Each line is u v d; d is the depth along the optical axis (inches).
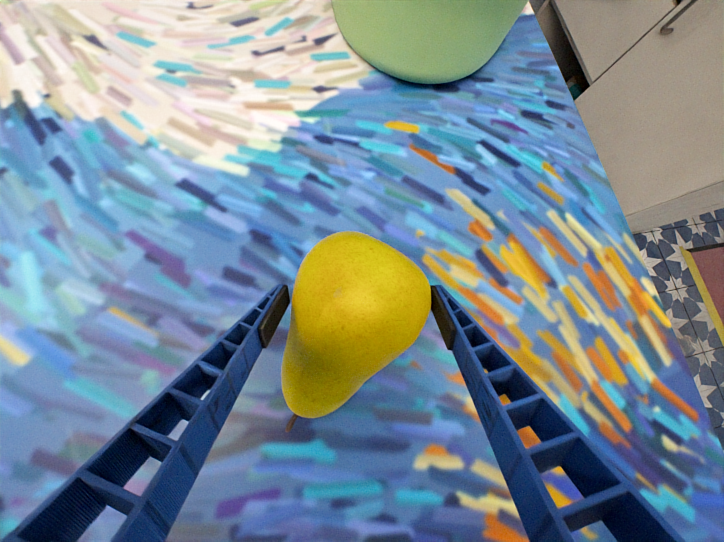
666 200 25.22
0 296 5.25
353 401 5.57
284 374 4.47
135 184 6.12
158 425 2.48
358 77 7.64
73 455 4.79
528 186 7.43
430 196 6.98
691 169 23.06
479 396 2.73
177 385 2.66
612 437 6.03
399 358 5.90
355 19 6.55
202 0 7.65
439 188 7.07
